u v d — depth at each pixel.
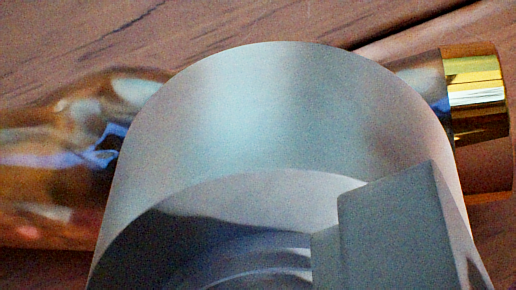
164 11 0.215
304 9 0.214
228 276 0.075
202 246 0.077
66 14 0.216
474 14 0.213
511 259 0.209
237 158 0.076
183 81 0.090
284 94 0.083
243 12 0.215
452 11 0.216
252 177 0.074
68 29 0.216
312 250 0.055
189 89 0.088
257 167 0.074
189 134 0.081
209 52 0.214
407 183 0.053
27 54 0.216
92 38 0.216
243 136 0.078
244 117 0.080
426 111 0.091
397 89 0.090
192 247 0.077
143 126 0.089
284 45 0.090
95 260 0.079
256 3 0.215
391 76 0.091
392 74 0.091
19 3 0.217
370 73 0.089
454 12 0.215
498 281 0.208
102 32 0.216
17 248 0.213
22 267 0.213
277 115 0.080
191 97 0.086
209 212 0.076
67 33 0.216
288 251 0.075
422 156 0.082
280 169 0.074
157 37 0.215
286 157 0.075
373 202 0.053
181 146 0.080
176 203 0.075
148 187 0.078
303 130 0.078
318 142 0.077
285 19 0.214
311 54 0.089
